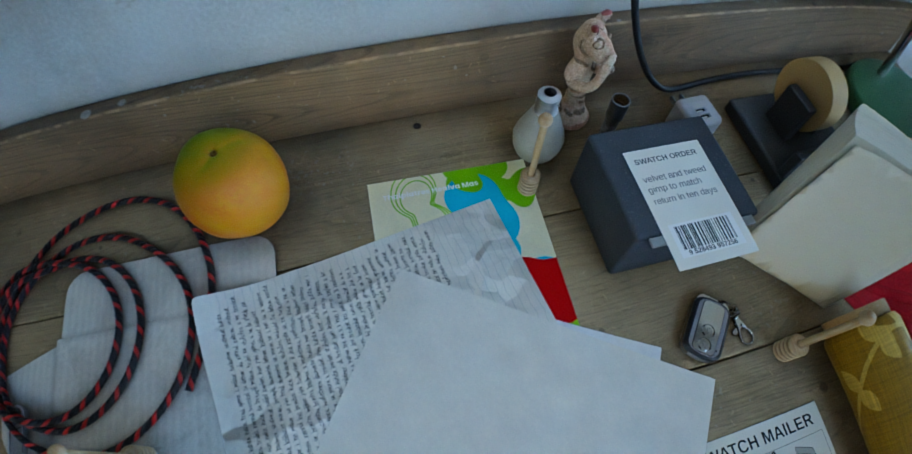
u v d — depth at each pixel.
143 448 0.329
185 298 0.402
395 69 0.440
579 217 0.448
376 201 0.454
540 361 0.381
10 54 0.329
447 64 0.450
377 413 0.359
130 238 0.426
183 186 0.361
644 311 0.404
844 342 0.344
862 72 0.528
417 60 0.436
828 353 0.366
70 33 0.336
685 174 0.381
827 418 0.357
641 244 0.362
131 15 0.341
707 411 0.363
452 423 0.358
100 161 0.443
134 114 0.404
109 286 0.399
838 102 0.414
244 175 0.368
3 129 0.387
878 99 0.506
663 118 0.509
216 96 0.414
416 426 0.356
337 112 0.472
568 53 0.474
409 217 0.446
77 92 0.387
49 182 0.446
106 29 0.344
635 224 0.359
